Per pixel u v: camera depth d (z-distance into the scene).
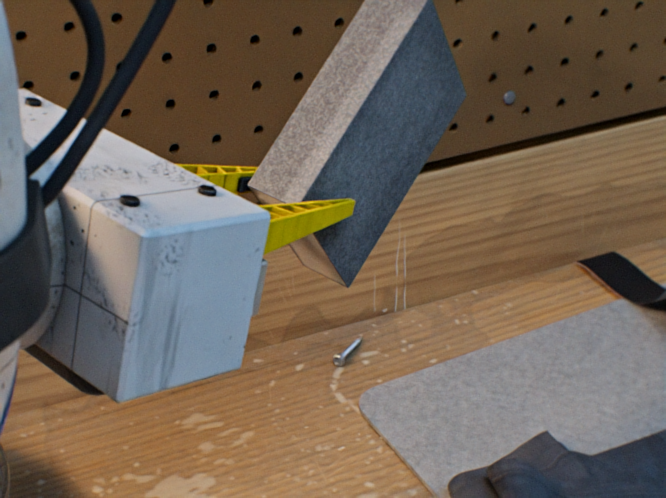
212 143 0.672
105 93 0.273
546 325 0.759
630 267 0.799
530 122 0.742
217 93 0.661
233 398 0.718
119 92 0.272
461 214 0.764
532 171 0.767
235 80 0.658
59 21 0.607
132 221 0.335
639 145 0.788
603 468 0.630
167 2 0.268
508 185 0.766
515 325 0.762
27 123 0.403
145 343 0.347
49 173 0.359
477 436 0.670
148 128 0.653
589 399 0.690
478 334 0.756
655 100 0.769
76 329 0.357
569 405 0.687
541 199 0.781
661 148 0.796
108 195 0.351
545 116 0.744
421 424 0.681
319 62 0.670
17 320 0.251
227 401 0.716
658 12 0.736
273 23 0.649
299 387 0.723
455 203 0.758
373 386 0.719
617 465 0.635
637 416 0.675
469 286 0.795
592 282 0.796
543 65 0.725
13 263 0.247
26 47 0.608
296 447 0.678
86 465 0.676
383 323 0.773
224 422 0.700
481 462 0.652
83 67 0.623
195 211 0.353
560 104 0.748
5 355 0.273
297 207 0.449
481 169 0.752
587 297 0.782
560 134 0.773
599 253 0.823
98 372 0.353
